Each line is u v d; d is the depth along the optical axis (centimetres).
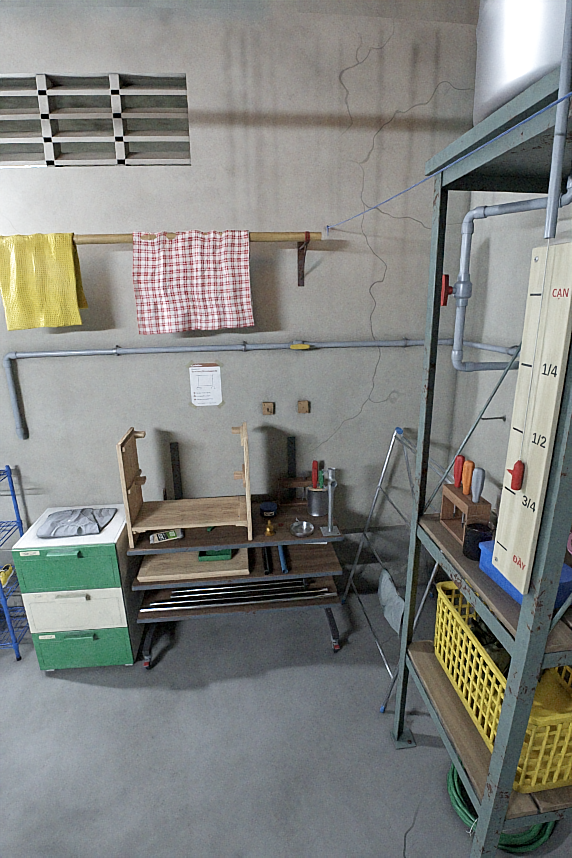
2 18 162.5
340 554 247.4
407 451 233.9
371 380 220.7
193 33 171.3
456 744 117.7
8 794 146.2
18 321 175.6
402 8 176.3
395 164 193.6
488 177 114.1
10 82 175.3
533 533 78.7
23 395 204.3
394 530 246.8
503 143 84.3
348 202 196.1
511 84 78.1
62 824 137.5
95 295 195.6
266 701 184.1
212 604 202.6
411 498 242.2
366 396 222.8
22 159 179.7
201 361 209.0
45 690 189.6
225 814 141.1
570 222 141.4
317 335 211.5
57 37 166.5
